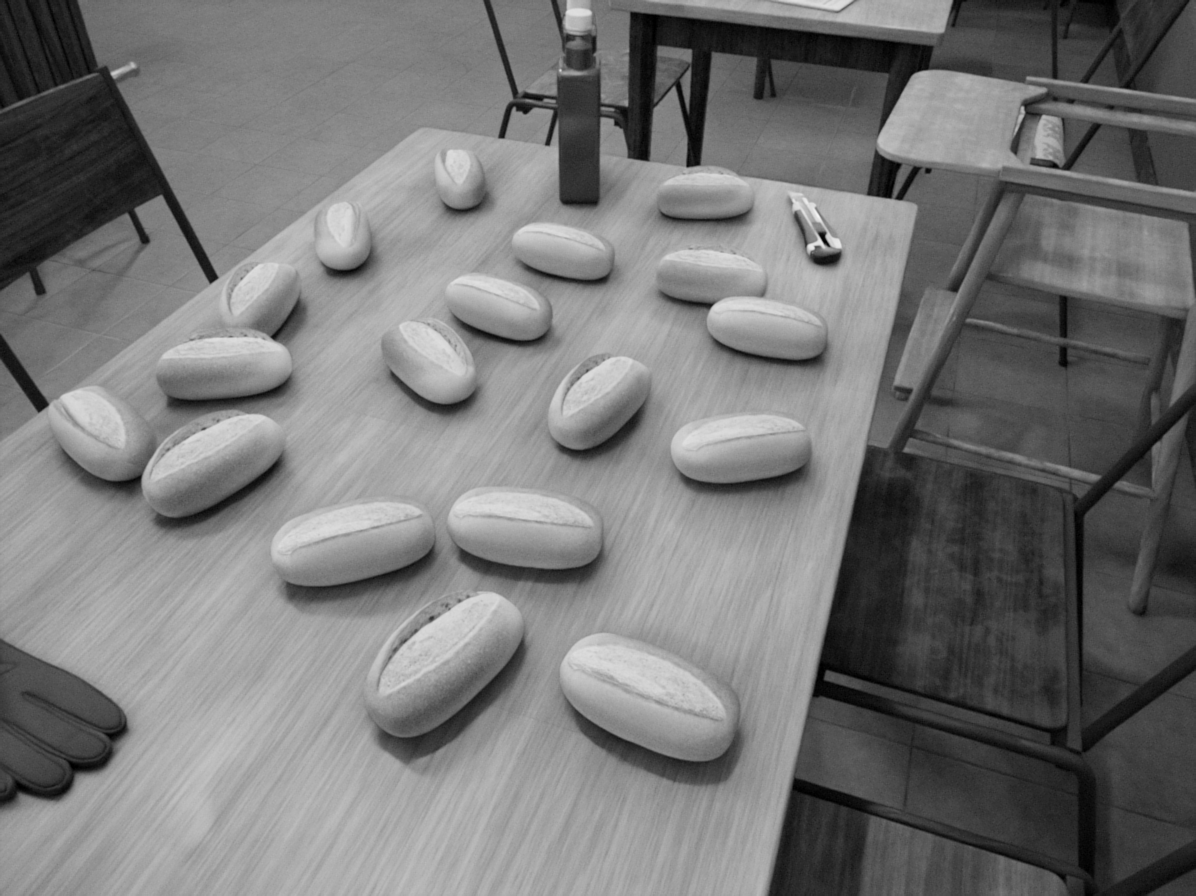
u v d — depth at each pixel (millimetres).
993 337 2411
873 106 3650
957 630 1092
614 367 901
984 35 4362
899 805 1422
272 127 3417
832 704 1558
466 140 1436
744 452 812
